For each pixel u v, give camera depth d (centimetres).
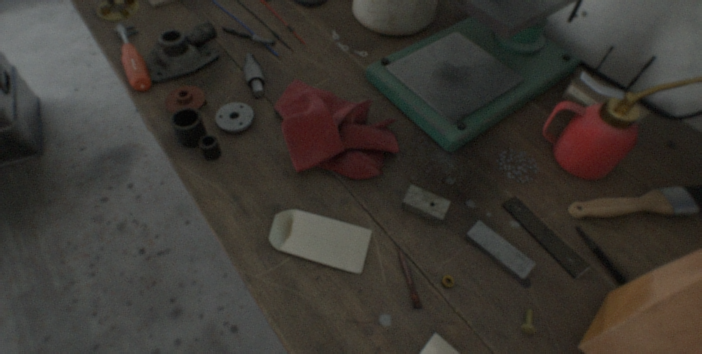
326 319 43.3
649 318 35.1
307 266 46.8
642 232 51.3
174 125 53.5
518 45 66.7
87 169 161.9
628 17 63.2
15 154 159.3
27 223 146.7
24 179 157.9
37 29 214.0
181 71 64.6
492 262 48.0
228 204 51.3
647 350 36.7
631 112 49.4
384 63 63.8
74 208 151.1
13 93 159.0
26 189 155.2
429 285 46.0
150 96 62.1
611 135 50.0
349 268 46.6
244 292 135.0
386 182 54.3
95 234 145.2
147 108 60.6
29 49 204.2
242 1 78.6
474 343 42.4
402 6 68.8
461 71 63.4
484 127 58.6
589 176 55.0
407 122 61.0
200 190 52.3
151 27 72.5
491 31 70.9
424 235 49.8
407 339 42.4
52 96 185.3
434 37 69.1
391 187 53.8
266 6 77.9
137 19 73.8
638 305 38.3
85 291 132.9
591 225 51.6
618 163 58.0
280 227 49.2
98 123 176.7
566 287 46.5
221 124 57.4
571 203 53.5
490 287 46.1
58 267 137.4
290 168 55.0
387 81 62.0
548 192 54.4
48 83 190.2
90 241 143.5
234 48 69.9
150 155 167.4
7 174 158.9
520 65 65.6
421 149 57.9
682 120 64.0
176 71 64.6
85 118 178.1
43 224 146.7
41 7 225.9
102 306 130.2
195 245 144.3
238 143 57.3
